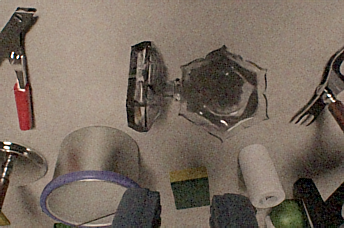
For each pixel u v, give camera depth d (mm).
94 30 278
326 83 329
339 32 304
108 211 390
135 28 280
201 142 410
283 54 317
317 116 365
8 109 336
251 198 385
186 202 475
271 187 373
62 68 304
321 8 283
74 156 332
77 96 332
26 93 308
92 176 302
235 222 76
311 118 394
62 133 372
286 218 502
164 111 360
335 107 320
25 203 478
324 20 293
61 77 312
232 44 302
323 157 461
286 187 516
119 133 366
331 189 537
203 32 290
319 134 420
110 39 286
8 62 294
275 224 515
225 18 282
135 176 353
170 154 422
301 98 366
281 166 469
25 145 376
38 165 394
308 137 422
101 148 339
